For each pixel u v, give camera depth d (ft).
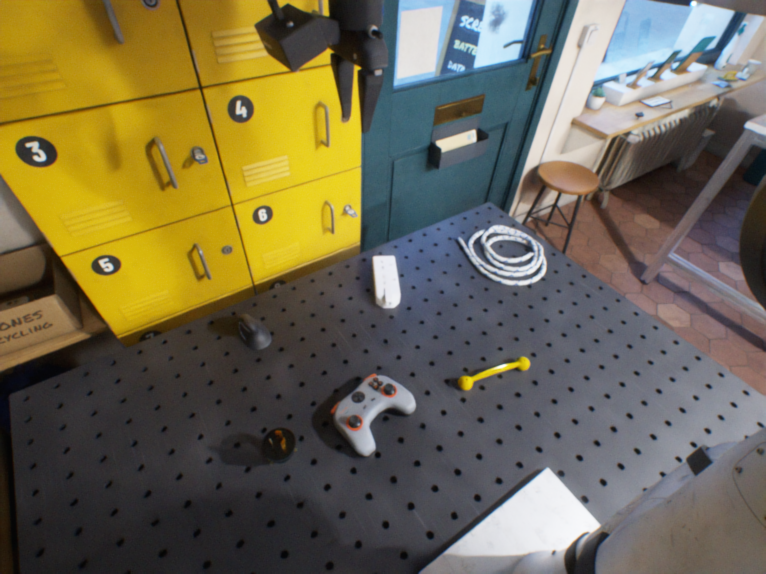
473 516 2.204
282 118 2.934
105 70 2.212
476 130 5.957
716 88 8.277
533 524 2.145
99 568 1.991
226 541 2.087
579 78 6.514
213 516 2.163
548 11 5.295
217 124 2.712
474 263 3.552
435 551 2.087
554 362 2.905
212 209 3.082
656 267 7.034
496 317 3.175
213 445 2.421
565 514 2.183
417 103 5.068
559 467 2.399
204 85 2.523
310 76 2.853
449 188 6.516
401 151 5.425
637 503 1.367
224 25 2.382
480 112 5.773
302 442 2.451
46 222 2.520
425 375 2.797
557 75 6.173
